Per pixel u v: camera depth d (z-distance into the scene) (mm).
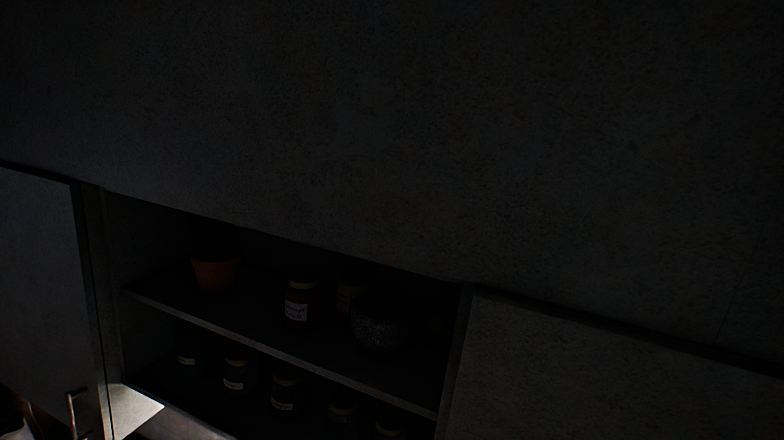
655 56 345
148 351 943
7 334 981
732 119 334
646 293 393
